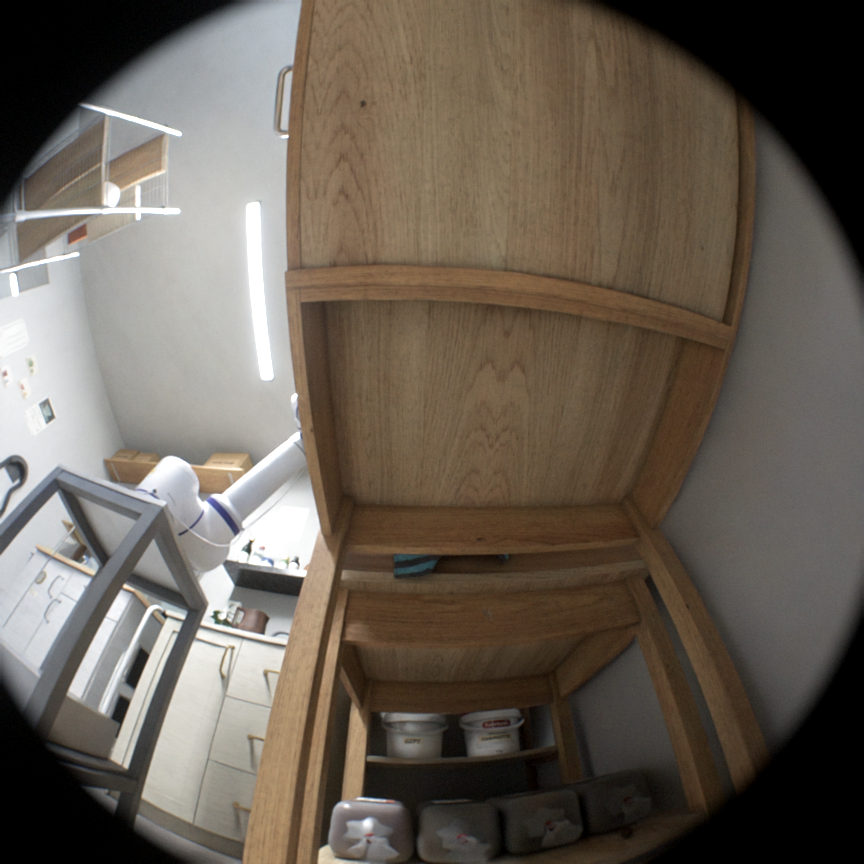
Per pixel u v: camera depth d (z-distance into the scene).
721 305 0.321
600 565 0.578
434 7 0.146
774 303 0.265
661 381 0.485
